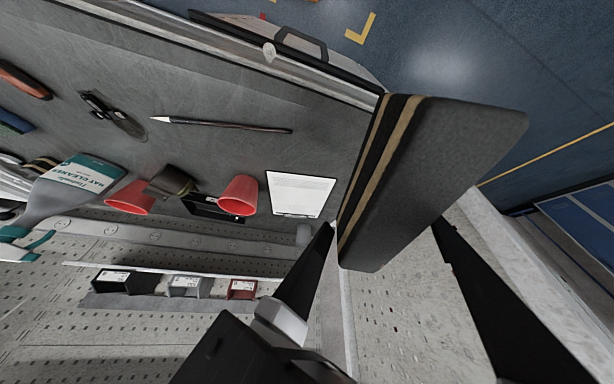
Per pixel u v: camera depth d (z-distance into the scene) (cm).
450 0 59.6
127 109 25.4
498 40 68.8
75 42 17.7
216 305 57.2
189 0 62.4
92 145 33.0
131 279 43.2
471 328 20.4
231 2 62.9
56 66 19.9
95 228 56.3
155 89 22.5
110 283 45.2
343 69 43.0
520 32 65.8
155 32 17.5
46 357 38.6
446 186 5.0
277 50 35.0
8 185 38.2
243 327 5.5
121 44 17.8
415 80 85.9
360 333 41.5
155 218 69.3
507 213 227.1
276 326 6.7
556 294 13.4
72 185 31.4
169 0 62.3
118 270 43.0
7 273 44.8
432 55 75.6
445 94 91.2
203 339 6.0
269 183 43.3
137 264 57.4
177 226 70.5
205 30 28.9
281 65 28.1
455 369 20.9
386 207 6.1
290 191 46.6
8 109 25.6
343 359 63.7
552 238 190.2
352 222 9.2
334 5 62.9
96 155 35.9
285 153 33.6
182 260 63.2
